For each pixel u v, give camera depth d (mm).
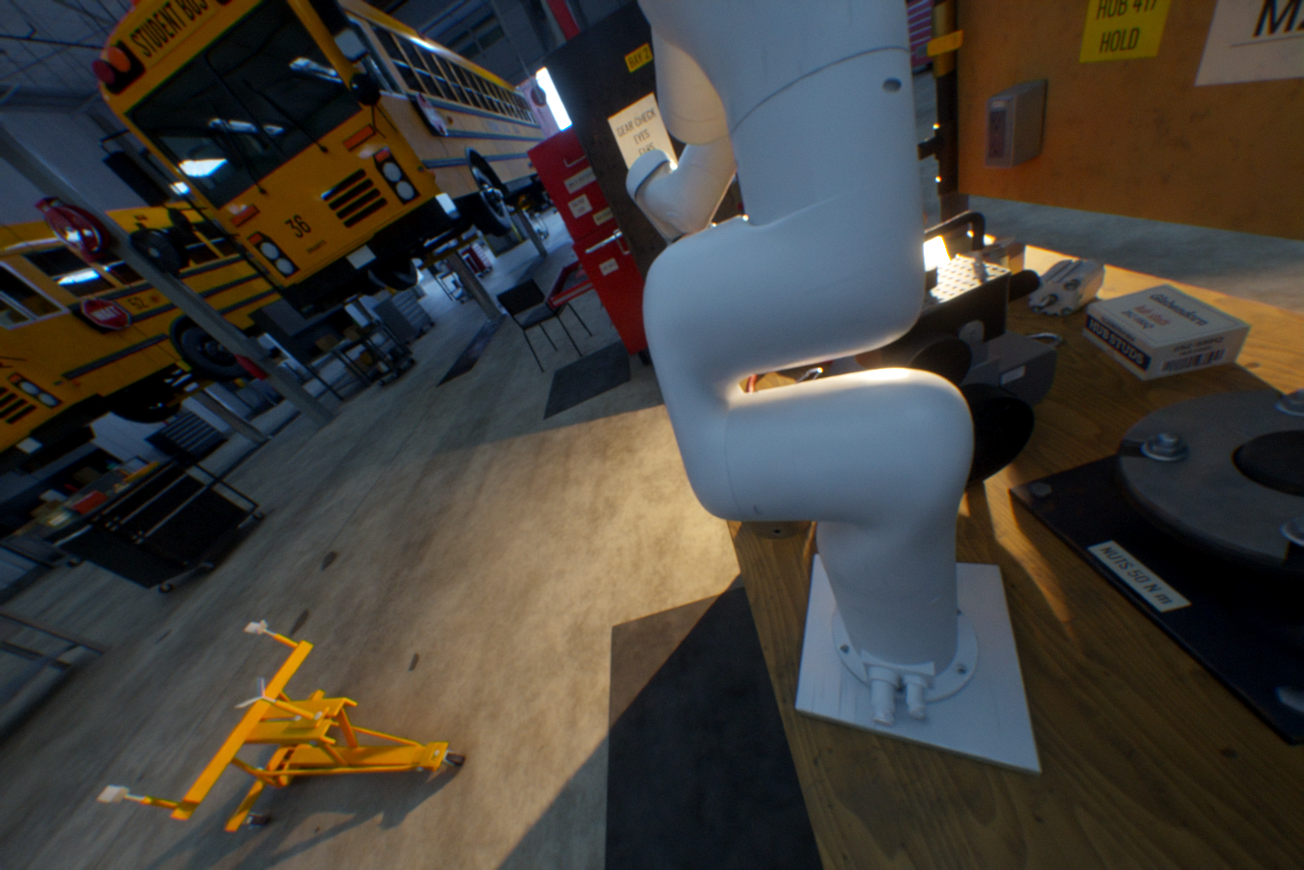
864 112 178
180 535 4116
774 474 253
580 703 1465
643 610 1639
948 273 430
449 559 2491
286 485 5370
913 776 353
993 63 724
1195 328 493
